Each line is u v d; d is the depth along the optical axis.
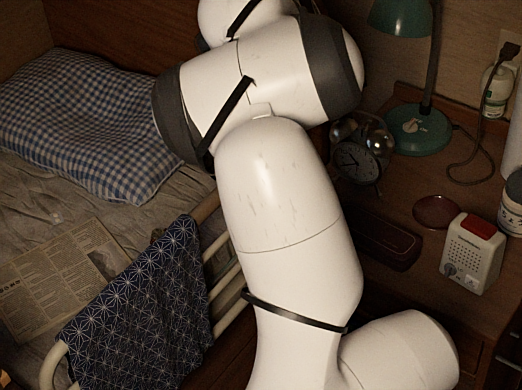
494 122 1.476
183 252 1.342
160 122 0.794
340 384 0.761
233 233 0.745
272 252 0.722
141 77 1.896
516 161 1.366
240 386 1.864
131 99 1.850
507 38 1.381
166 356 1.424
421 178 1.428
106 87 1.885
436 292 1.249
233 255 1.725
